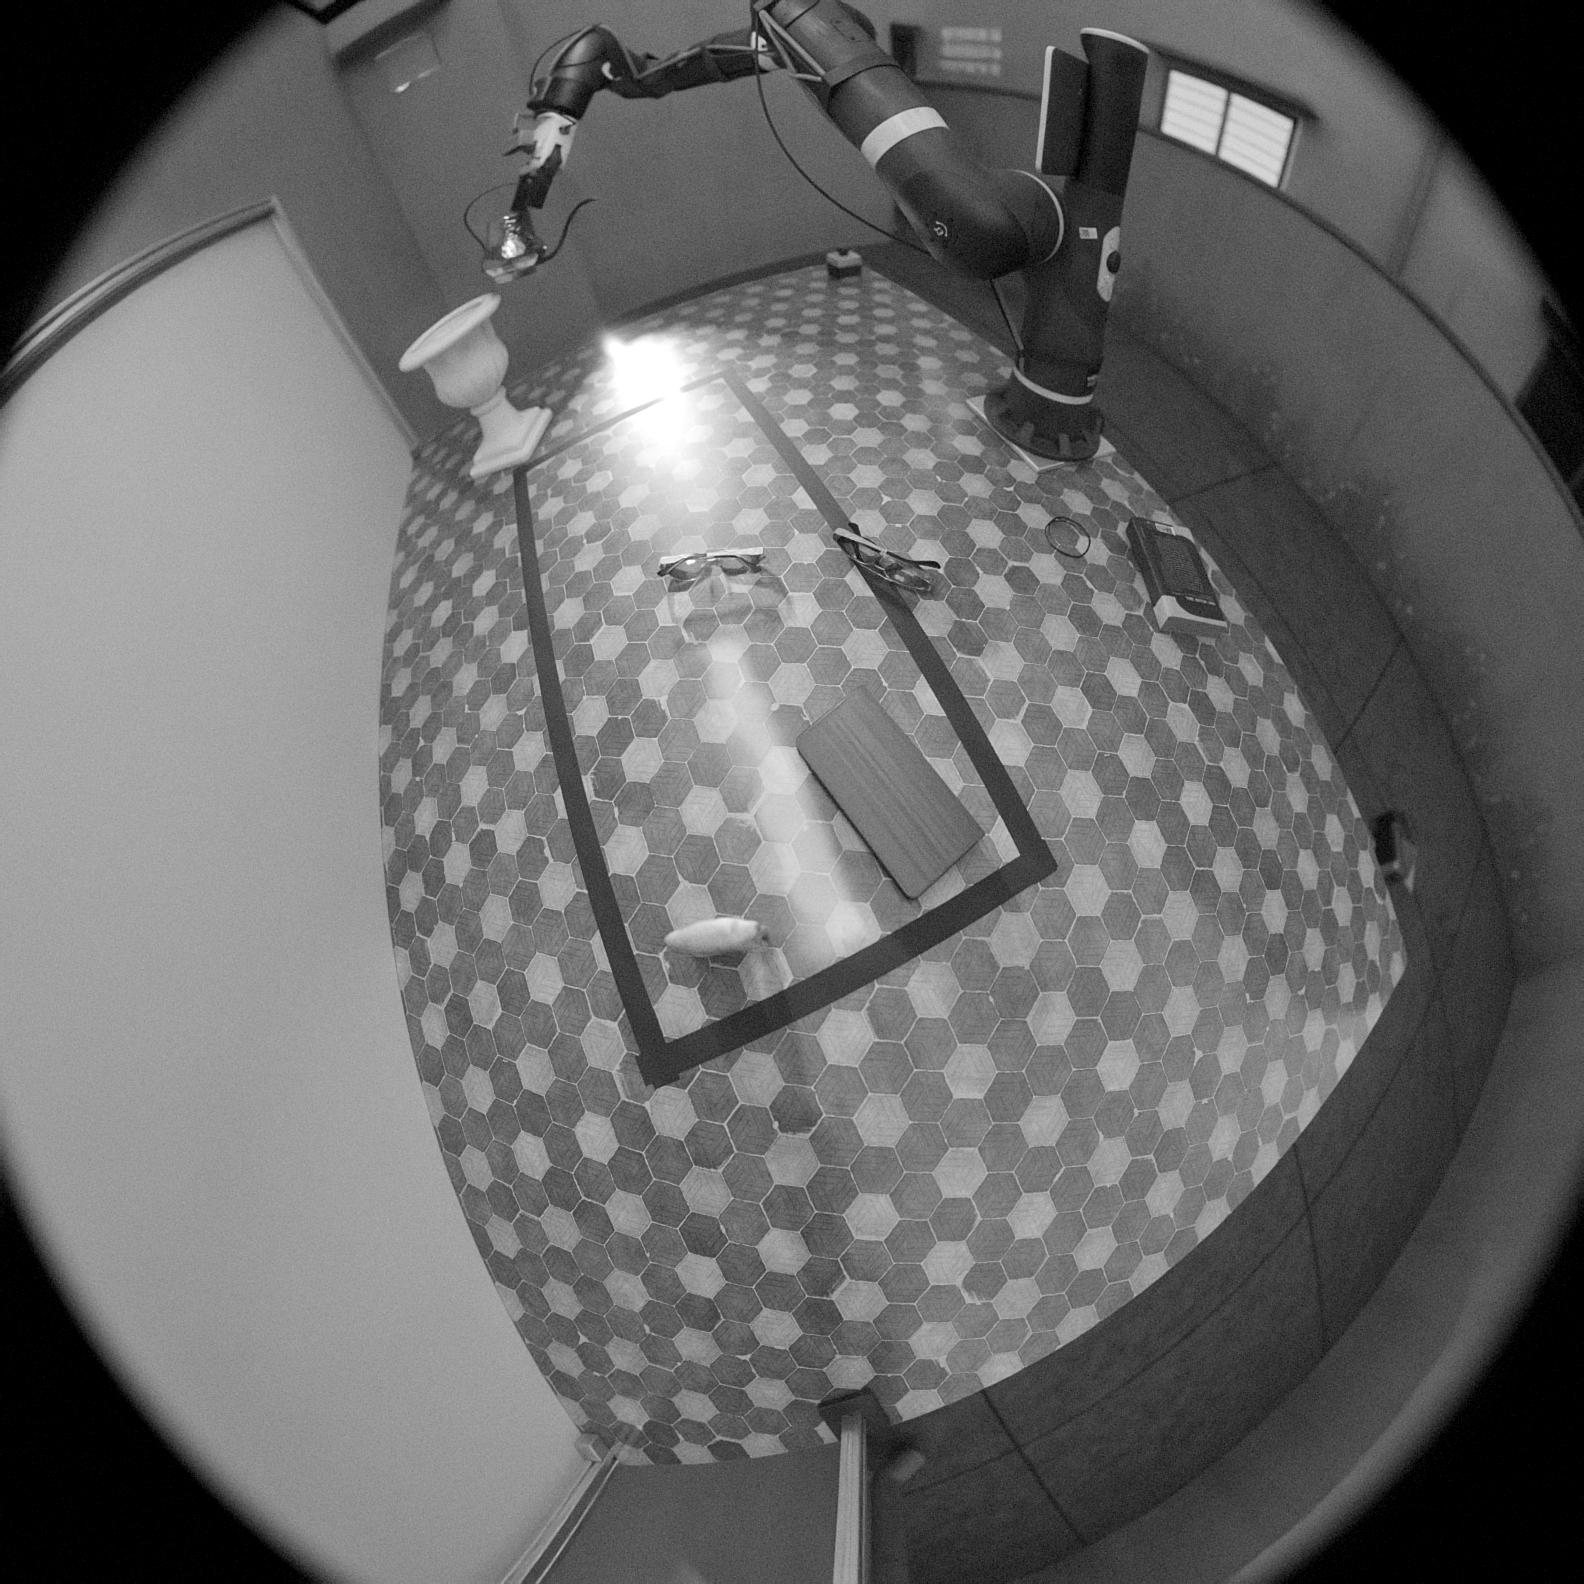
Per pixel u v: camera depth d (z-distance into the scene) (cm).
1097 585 56.0
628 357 87.5
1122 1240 31.9
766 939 46.6
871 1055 42.2
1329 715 128.9
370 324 85.2
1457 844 96.2
